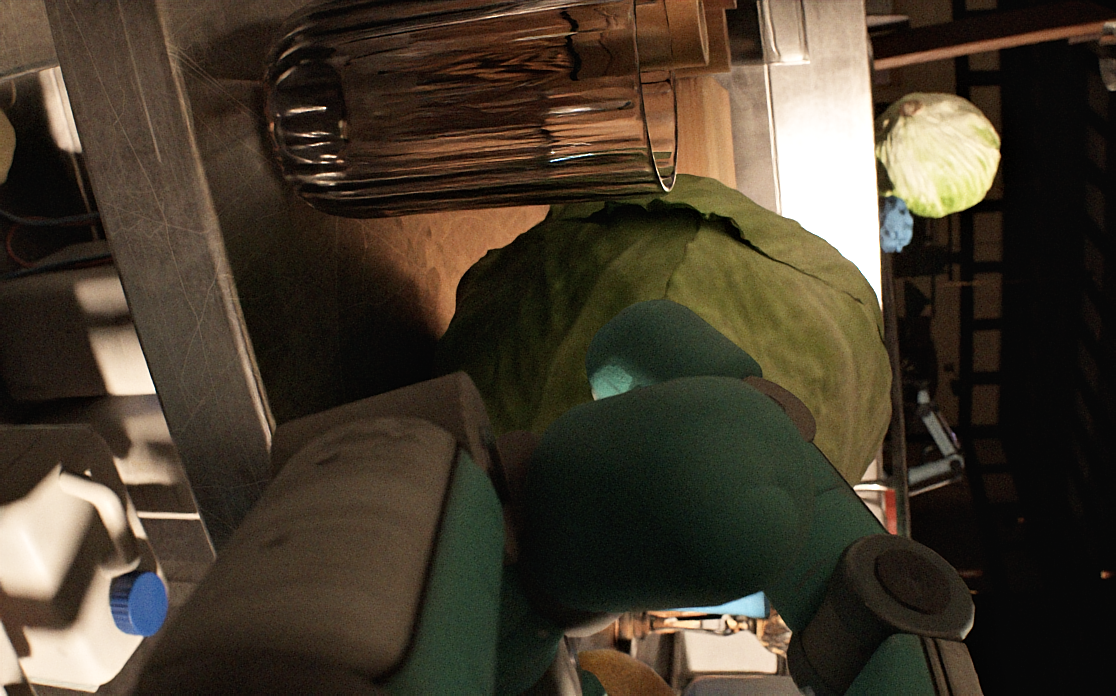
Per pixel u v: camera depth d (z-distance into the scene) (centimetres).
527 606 11.9
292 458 9.7
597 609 11.6
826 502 15.3
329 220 29.4
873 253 101.4
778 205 101.4
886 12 834.0
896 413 194.8
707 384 10.6
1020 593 761.1
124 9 21.4
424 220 36.6
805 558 14.8
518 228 47.9
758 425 10.3
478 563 8.0
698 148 52.0
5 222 101.0
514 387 31.0
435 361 35.2
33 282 95.6
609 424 10.8
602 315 29.7
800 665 14.7
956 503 890.0
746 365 17.7
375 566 6.5
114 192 23.6
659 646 189.9
